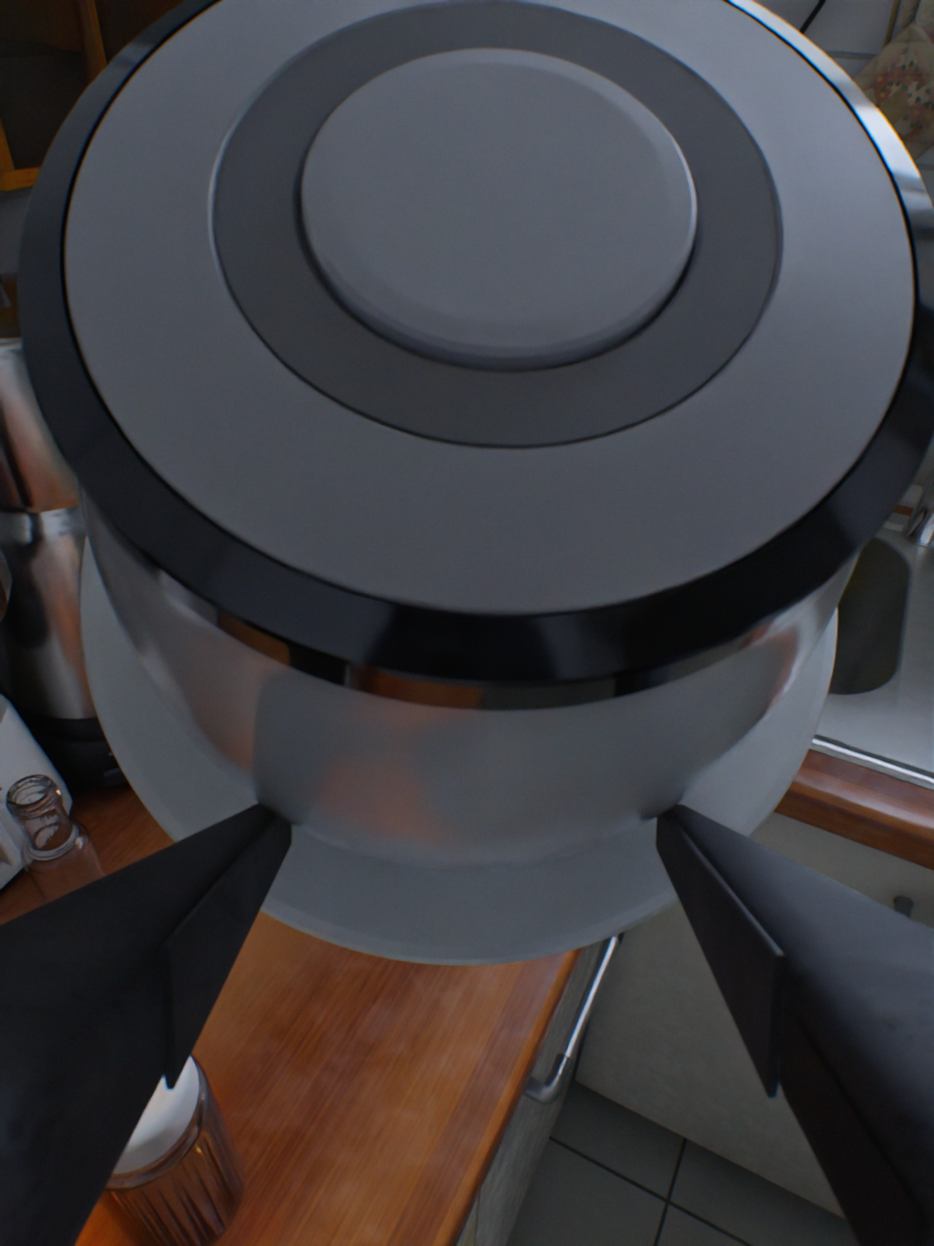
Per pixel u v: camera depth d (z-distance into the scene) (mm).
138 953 83
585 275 75
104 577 101
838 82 91
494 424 72
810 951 84
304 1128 481
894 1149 61
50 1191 62
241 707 91
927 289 82
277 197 79
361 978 556
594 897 145
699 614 70
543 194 78
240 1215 446
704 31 90
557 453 71
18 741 583
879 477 75
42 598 578
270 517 70
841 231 82
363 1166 466
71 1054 67
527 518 70
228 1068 507
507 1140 709
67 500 548
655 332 76
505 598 69
